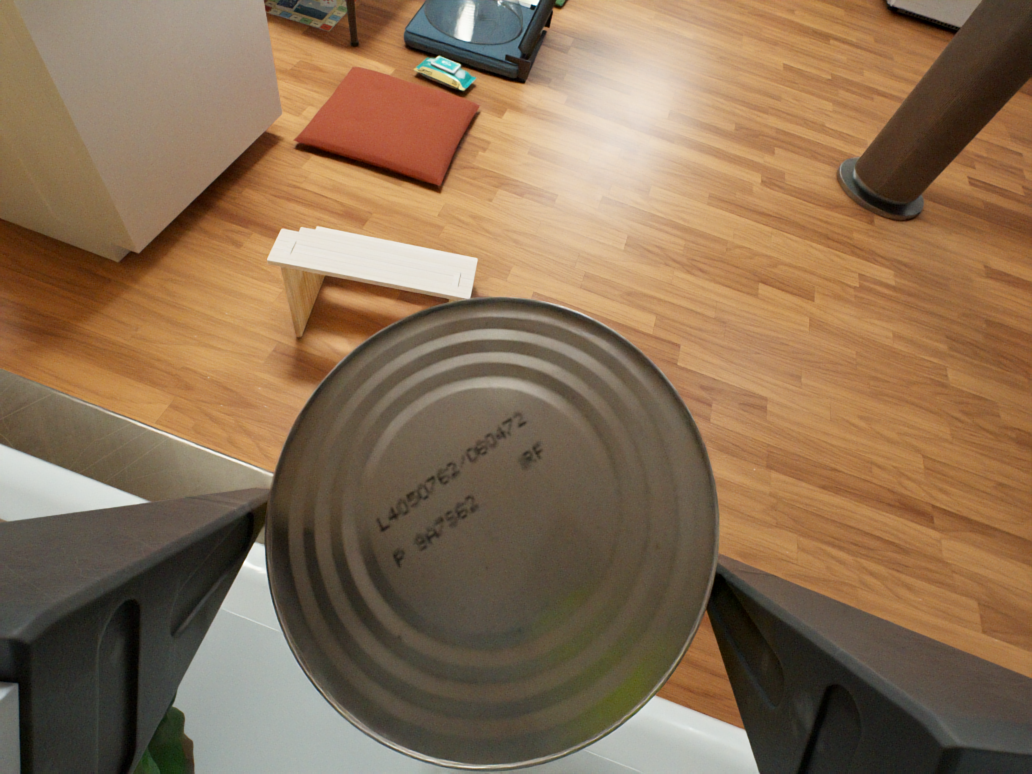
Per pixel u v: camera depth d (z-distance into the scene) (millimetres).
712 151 2035
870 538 1288
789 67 2504
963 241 2002
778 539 1246
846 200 2014
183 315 1292
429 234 1566
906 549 1289
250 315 1323
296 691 209
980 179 2261
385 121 1711
